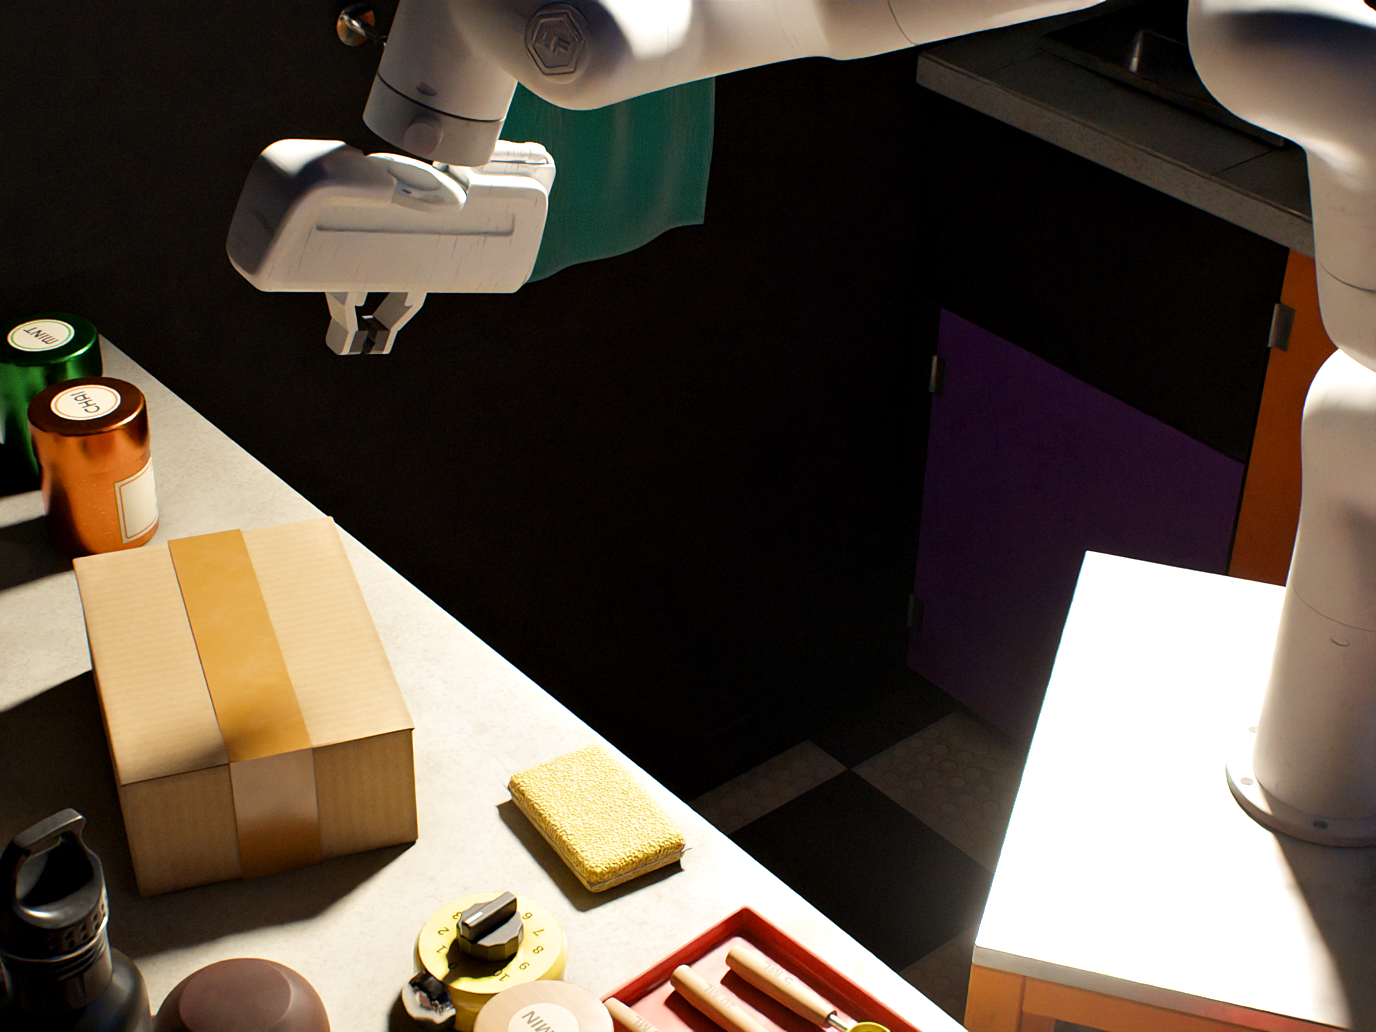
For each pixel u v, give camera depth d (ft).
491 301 7.345
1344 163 3.654
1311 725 4.501
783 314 8.327
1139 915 4.389
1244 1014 4.200
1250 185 7.263
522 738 4.818
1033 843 4.558
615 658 8.574
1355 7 3.470
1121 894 4.438
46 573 5.291
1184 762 4.785
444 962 4.089
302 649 4.574
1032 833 4.584
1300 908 4.416
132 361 6.142
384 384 7.201
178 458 5.730
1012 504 8.722
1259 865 4.518
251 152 6.479
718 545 8.680
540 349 7.588
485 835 4.556
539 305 7.494
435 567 7.720
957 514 9.000
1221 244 7.468
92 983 3.237
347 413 7.154
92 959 3.218
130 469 5.267
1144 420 8.017
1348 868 4.517
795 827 9.139
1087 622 5.204
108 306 6.393
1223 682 5.024
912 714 9.776
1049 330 8.237
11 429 5.546
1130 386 8.016
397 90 4.005
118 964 3.326
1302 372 7.385
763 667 9.225
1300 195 7.208
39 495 5.571
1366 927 4.375
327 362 7.008
